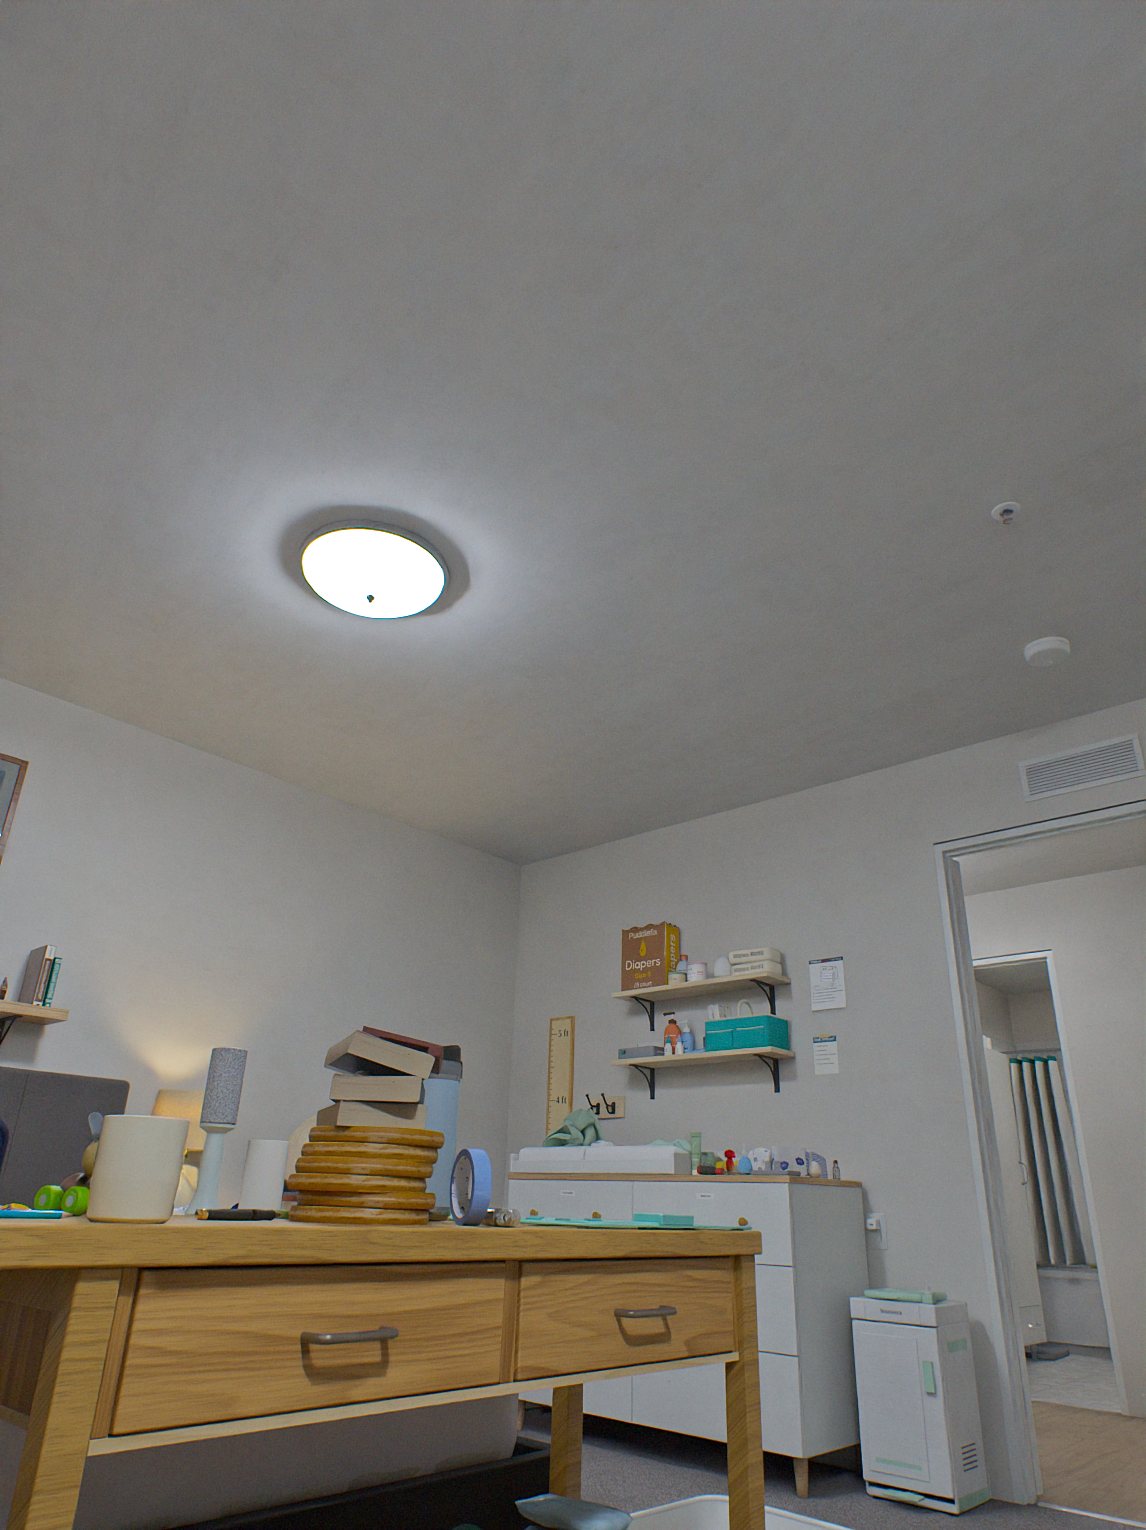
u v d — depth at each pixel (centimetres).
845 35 151.8
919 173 171.5
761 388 217.4
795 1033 388.9
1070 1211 670.3
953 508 252.1
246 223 184.4
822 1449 294.9
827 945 391.7
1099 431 226.0
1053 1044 756.0
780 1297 306.5
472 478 247.4
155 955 369.0
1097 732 346.9
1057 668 323.3
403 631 315.1
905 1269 333.3
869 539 264.8
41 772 354.7
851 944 384.8
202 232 186.5
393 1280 110.5
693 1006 425.8
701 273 191.2
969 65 155.2
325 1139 122.4
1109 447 230.6
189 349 212.4
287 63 158.1
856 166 170.7
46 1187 111.2
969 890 544.7
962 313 197.7
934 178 172.3
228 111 165.5
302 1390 99.6
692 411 224.3
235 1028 385.4
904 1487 285.0
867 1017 370.8
